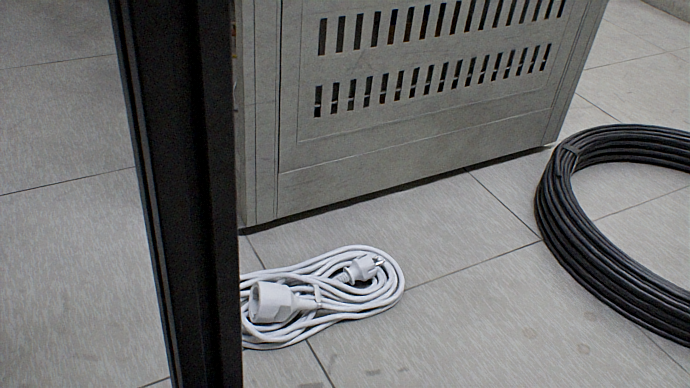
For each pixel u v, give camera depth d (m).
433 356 0.808
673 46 1.725
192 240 0.364
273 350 0.793
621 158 1.216
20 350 0.759
